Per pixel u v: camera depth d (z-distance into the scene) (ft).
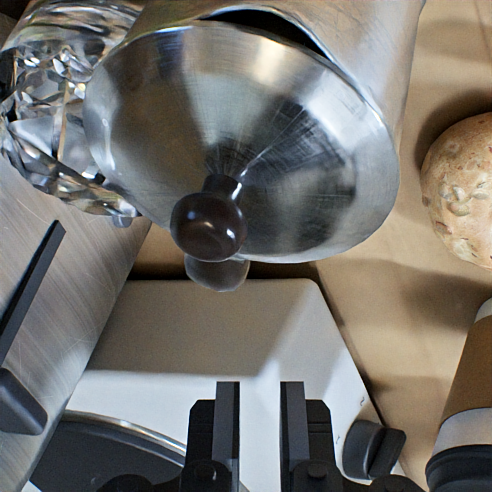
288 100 0.666
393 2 0.763
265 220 0.754
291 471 0.795
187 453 0.816
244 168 0.710
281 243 0.784
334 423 1.714
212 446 0.804
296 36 0.821
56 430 1.760
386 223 1.500
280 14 0.642
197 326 1.617
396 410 1.922
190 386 1.556
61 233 1.318
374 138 0.688
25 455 1.273
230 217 0.688
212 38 0.658
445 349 1.715
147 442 1.722
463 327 1.651
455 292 1.583
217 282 0.910
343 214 0.740
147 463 1.757
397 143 0.727
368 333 1.741
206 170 0.721
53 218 1.311
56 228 1.308
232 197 0.714
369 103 0.672
